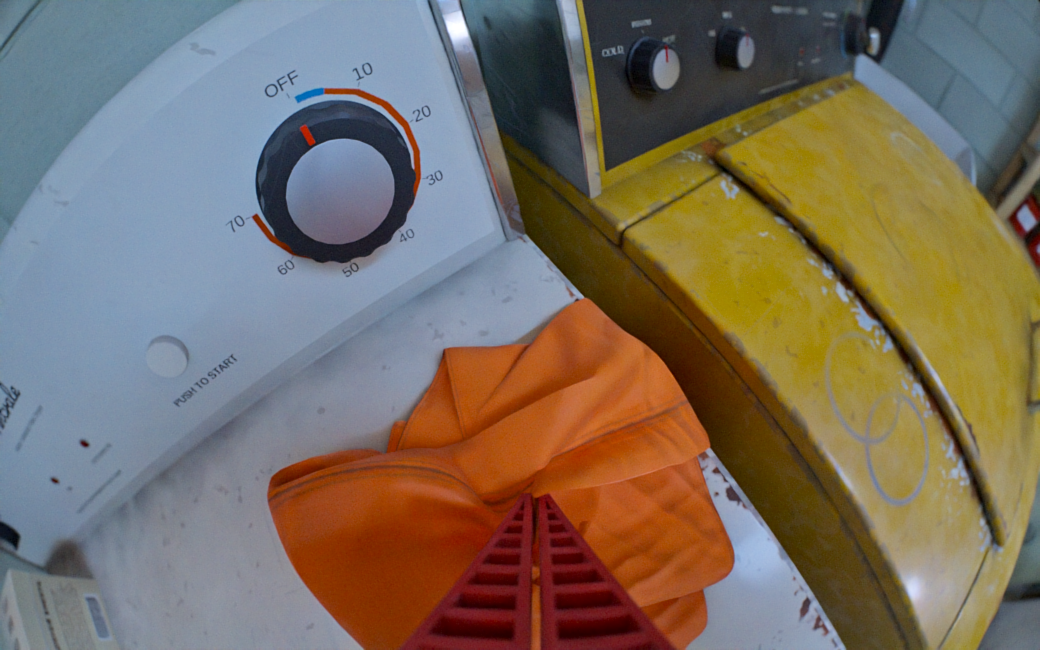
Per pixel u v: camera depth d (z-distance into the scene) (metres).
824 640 0.096
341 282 0.187
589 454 0.136
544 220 0.320
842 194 0.202
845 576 0.144
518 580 0.070
